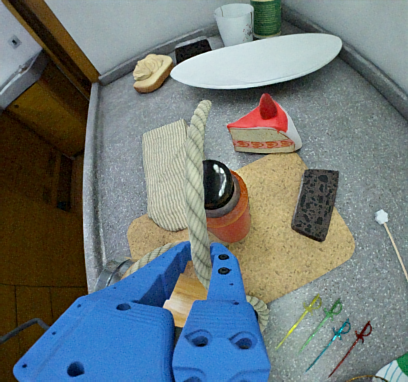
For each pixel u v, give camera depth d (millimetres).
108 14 378
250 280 235
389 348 152
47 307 770
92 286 264
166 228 285
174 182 304
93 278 269
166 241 285
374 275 195
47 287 827
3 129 1084
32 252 828
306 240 236
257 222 263
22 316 624
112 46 453
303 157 285
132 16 402
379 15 216
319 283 213
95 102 474
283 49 359
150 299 72
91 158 382
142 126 404
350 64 331
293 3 405
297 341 192
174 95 419
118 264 214
